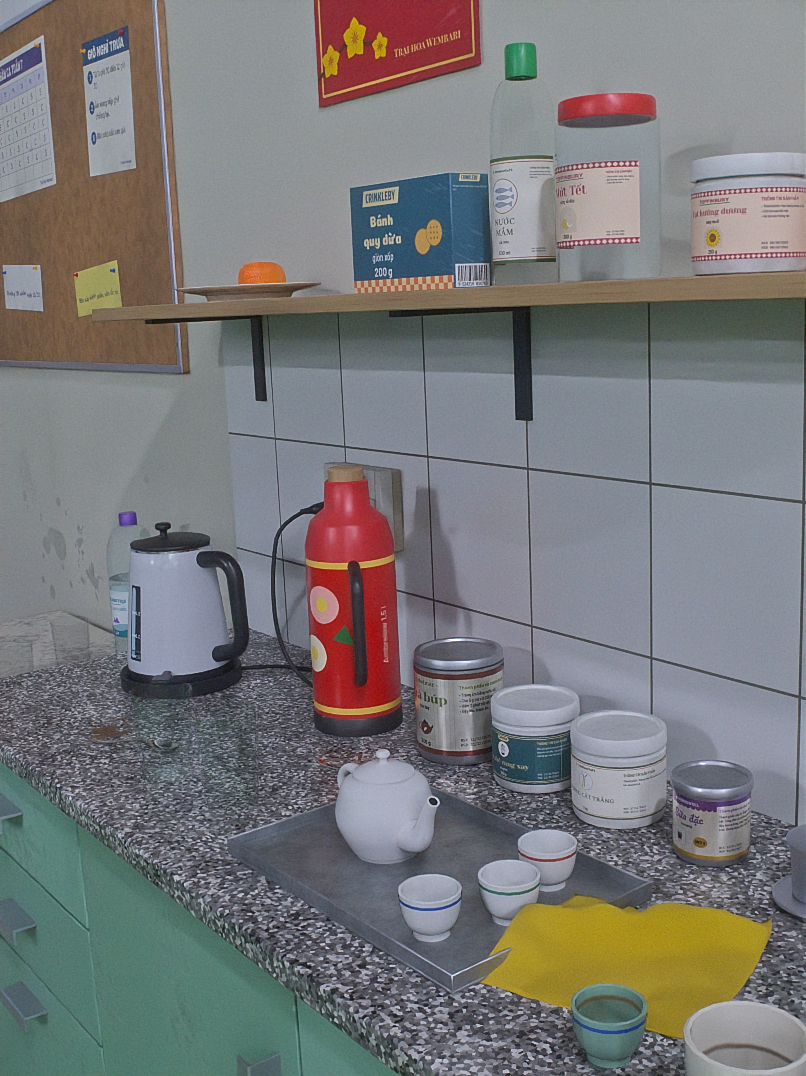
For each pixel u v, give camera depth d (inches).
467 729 57.84
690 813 46.77
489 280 53.79
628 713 53.09
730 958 40.24
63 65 96.04
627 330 53.51
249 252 78.67
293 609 80.05
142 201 88.39
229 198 79.68
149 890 52.59
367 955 41.73
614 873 45.82
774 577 49.21
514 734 54.24
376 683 62.71
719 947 40.82
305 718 66.13
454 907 41.80
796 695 49.19
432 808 45.79
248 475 82.16
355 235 57.79
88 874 58.52
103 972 59.04
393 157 65.42
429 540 67.23
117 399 98.26
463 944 41.83
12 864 68.47
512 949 40.41
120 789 57.30
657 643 54.87
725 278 37.82
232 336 81.12
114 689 72.63
